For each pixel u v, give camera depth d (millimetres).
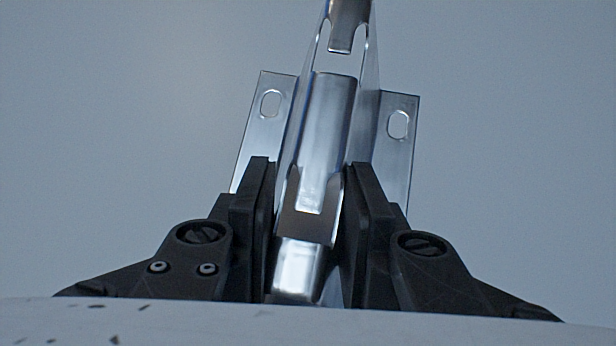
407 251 79
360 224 86
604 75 269
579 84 264
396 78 264
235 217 84
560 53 280
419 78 264
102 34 281
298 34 285
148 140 233
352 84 120
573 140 239
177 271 66
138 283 62
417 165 227
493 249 201
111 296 67
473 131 241
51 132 234
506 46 283
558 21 299
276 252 104
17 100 247
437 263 73
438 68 269
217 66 266
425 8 304
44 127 236
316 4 304
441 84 261
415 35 287
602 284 192
